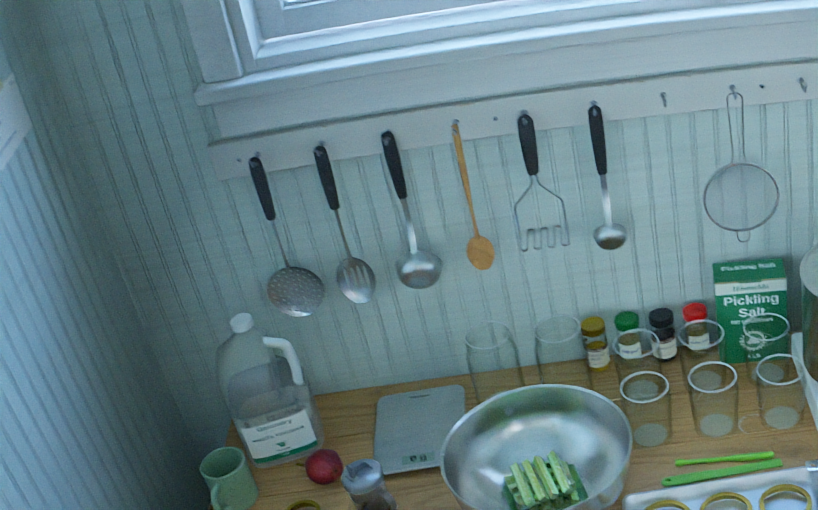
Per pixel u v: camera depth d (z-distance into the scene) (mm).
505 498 1988
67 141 1792
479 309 2169
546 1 1863
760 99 1945
